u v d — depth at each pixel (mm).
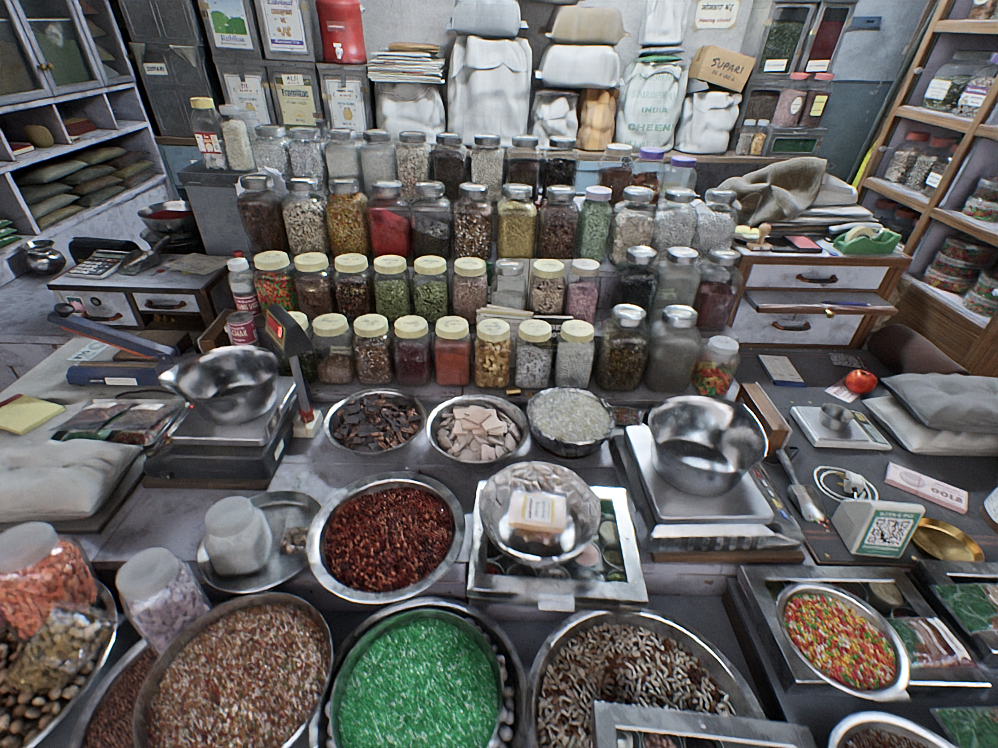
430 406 1395
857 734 783
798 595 901
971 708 861
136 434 1222
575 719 820
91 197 2298
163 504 1101
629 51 2793
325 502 1116
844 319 1637
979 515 1136
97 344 1568
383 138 1569
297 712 753
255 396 1109
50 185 2109
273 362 1189
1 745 798
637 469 1091
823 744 808
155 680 778
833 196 1639
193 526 1058
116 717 808
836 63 4042
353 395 1325
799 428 1351
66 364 1481
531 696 822
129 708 816
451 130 2727
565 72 2540
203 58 2537
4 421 1263
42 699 830
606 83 2591
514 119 2679
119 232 2437
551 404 1241
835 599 900
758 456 994
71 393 1376
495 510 962
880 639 842
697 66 2655
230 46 2526
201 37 2514
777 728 748
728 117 2701
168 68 2531
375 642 854
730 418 1104
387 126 2674
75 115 2379
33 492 1006
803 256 1504
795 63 2639
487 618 942
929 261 1771
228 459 1089
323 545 979
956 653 850
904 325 1601
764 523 993
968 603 895
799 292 1577
